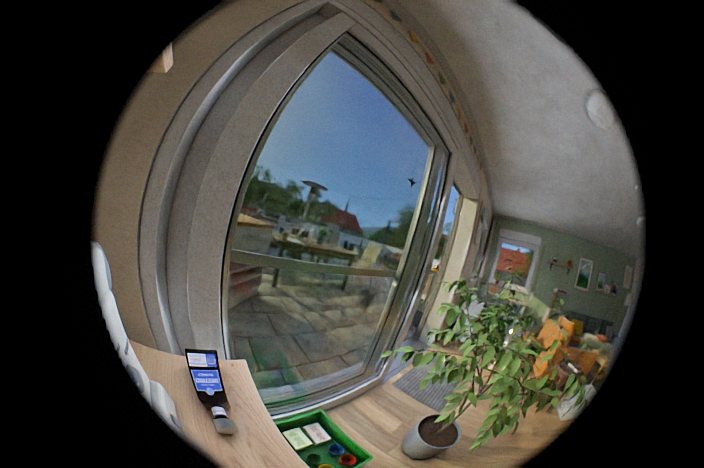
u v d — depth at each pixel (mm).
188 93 114
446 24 355
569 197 1209
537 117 687
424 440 368
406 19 397
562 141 668
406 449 372
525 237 2763
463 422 568
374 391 937
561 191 1258
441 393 944
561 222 1891
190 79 92
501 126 1071
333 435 445
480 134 1342
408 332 2101
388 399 866
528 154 1174
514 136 1083
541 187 1514
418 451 320
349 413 675
